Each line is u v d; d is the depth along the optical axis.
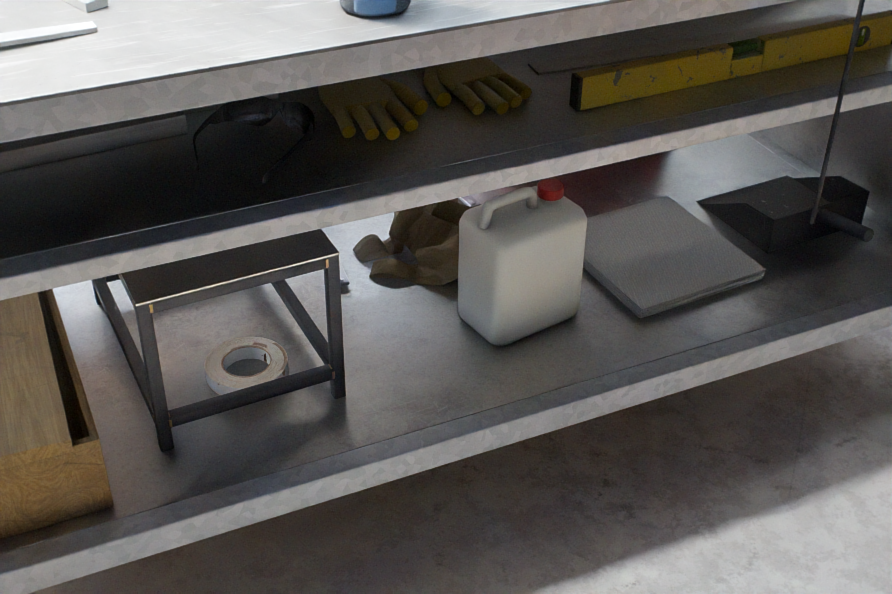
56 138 1.530
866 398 2.245
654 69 1.699
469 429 1.793
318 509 1.989
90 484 1.611
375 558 1.900
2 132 1.227
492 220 1.887
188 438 1.770
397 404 1.840
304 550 1.913
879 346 2.380
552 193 1.908
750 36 1.902
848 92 1.741
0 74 1.244
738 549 1.924
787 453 2.115
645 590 1.851
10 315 1.767
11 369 1.661
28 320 1.757
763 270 2.126
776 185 2.416
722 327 2.016
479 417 1.816
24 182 1.495
